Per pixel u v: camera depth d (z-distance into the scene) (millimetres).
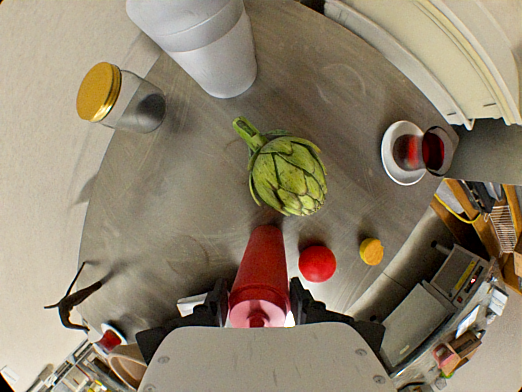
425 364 623
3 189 120
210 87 233
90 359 1848
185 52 139
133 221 311
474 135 489
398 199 284
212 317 101
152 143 292
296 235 298
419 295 916
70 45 145
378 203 286
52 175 253
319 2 749
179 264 315
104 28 184
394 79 259
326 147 281
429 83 463
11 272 143
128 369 271
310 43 260
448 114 501
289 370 53
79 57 180
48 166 233
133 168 299
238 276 168
